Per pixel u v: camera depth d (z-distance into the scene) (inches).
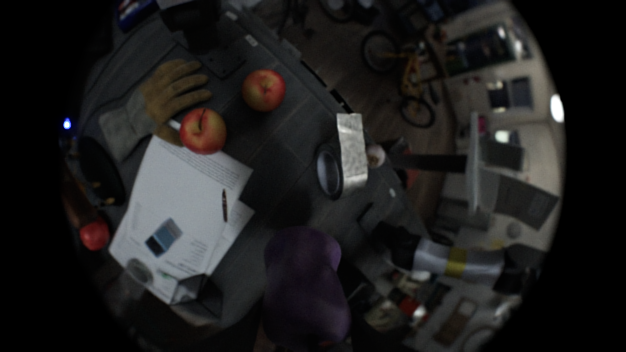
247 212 10.06
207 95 8.15
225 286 9.03
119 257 4.61
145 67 6.00
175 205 7.78
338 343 61.81
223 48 8.29
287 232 5.70
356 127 8.85
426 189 85.31
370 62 57.33
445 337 28.55
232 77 9.28
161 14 2.66
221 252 9.12
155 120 6.39
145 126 6.08
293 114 11.33
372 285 7.90
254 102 7.97
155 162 7.14
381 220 15.08
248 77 7.41
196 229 8.39
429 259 8.16
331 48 52.06
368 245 15.26
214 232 8.97
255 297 10.06
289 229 5.87
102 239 3.21
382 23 67.71
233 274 9.41
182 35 6.67
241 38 9.21
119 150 5.05
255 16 9.89
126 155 5.58
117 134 4.91
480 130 12.02
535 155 35.98
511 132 64.96
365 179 9.21
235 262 9.55
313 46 48.80
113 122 4.57
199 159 8.60
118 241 4.89
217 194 9.16
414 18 72.39
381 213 15.81
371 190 14.91
